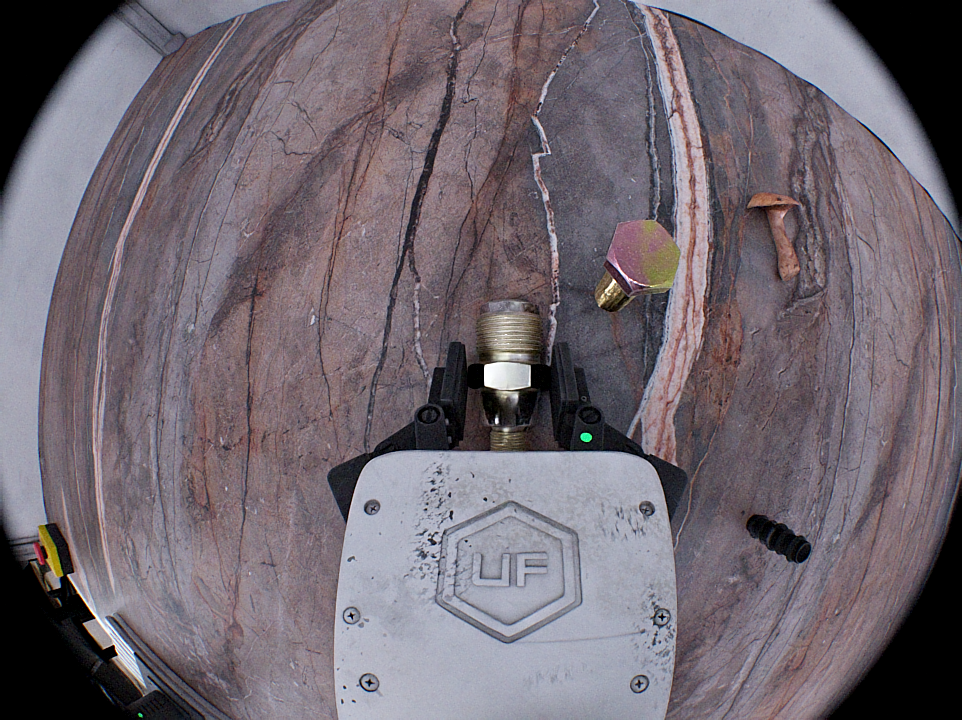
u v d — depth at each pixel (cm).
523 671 6.9
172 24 27.1
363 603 8.5
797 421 18.3
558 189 21.5
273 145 24.9
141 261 26.5
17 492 22.8
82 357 27.7
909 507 14.8
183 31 29.9
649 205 20.7
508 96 22.5
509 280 21.5
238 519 22.8
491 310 18.4
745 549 18.1
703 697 16.9
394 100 23.7
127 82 29.0
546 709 6.1
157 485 24.3
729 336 19.5
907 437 15.8
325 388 22.5
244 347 23.6
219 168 25.7
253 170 25.0
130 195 28.3
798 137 19.3
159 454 24.4
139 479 24.7
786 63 19.0
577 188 21.4
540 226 21.5
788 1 11.5
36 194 21.2
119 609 25.2
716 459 19.0
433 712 6.2
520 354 17.9
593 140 21.5
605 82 21.7
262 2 28.3
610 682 6.5
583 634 7.6
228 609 22.5
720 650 17.4
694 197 20.3
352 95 24.3
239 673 22.0
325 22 26.2
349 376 22.3
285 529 22.2
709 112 20.5
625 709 5.9
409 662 7.2
